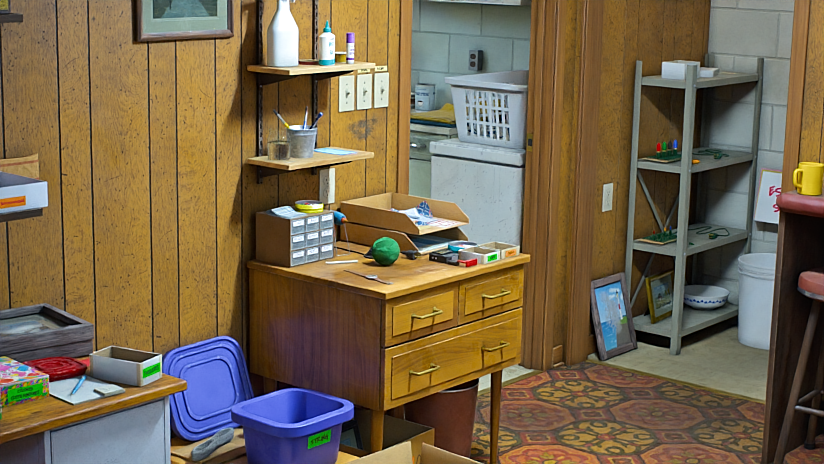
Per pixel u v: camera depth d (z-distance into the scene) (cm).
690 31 625.0
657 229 628.4
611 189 593.4
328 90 455.7
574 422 513.6
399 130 483.7
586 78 559.1
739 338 622.0
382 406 409.9
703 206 650.6
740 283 616.6
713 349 609.7
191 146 415.2
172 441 420.0
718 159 608.2
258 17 426.5
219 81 419.7
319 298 419.9
